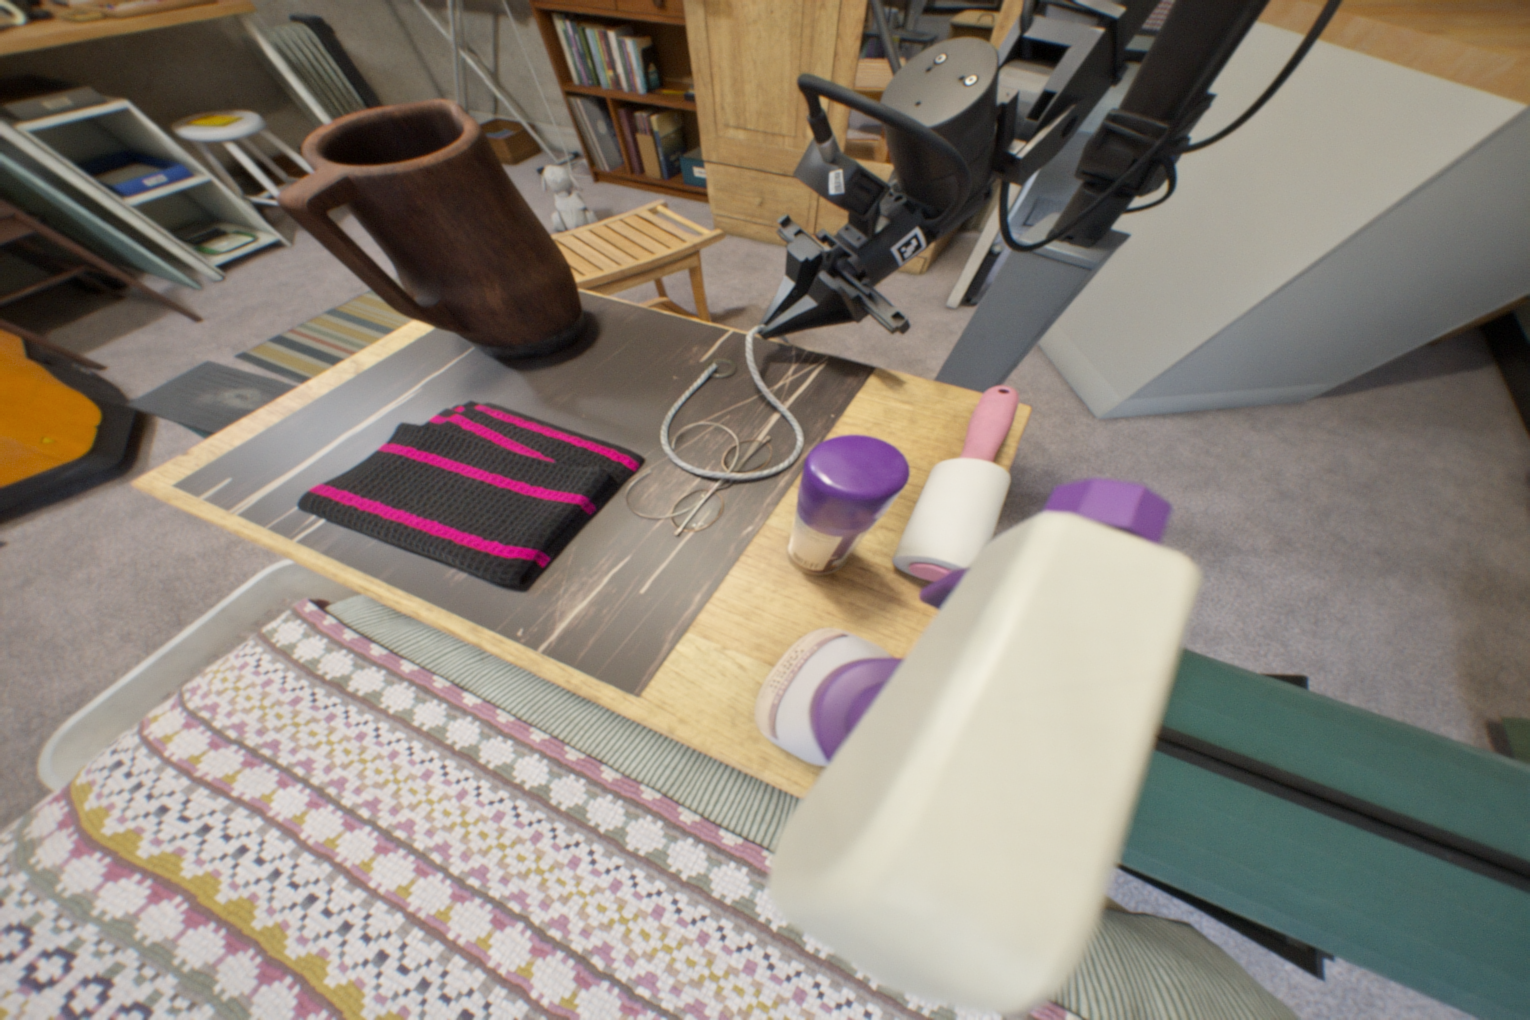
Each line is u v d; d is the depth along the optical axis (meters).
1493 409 1.470
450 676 0.477
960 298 1.686
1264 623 1.062
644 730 0.472
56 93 1.344
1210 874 0.308
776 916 0.360
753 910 0.362
